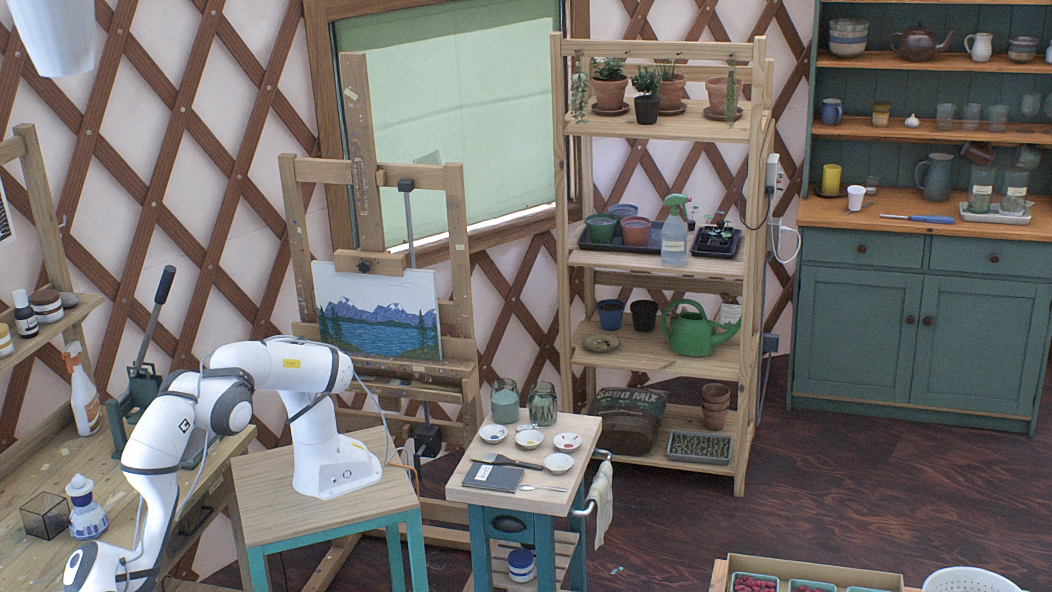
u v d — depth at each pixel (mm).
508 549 3345
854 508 4120
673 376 5040
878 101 4501
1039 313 4266
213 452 3005
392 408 3581
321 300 3458
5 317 2890
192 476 2905
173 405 2284
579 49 3660
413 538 2752
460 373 3360
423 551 2778
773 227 4020
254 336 3755
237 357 2413
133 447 2256
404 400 4345
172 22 3284
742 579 2576
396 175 3257
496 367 4569
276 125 3633
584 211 4341
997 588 2482
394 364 3414
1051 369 4977
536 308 4574
